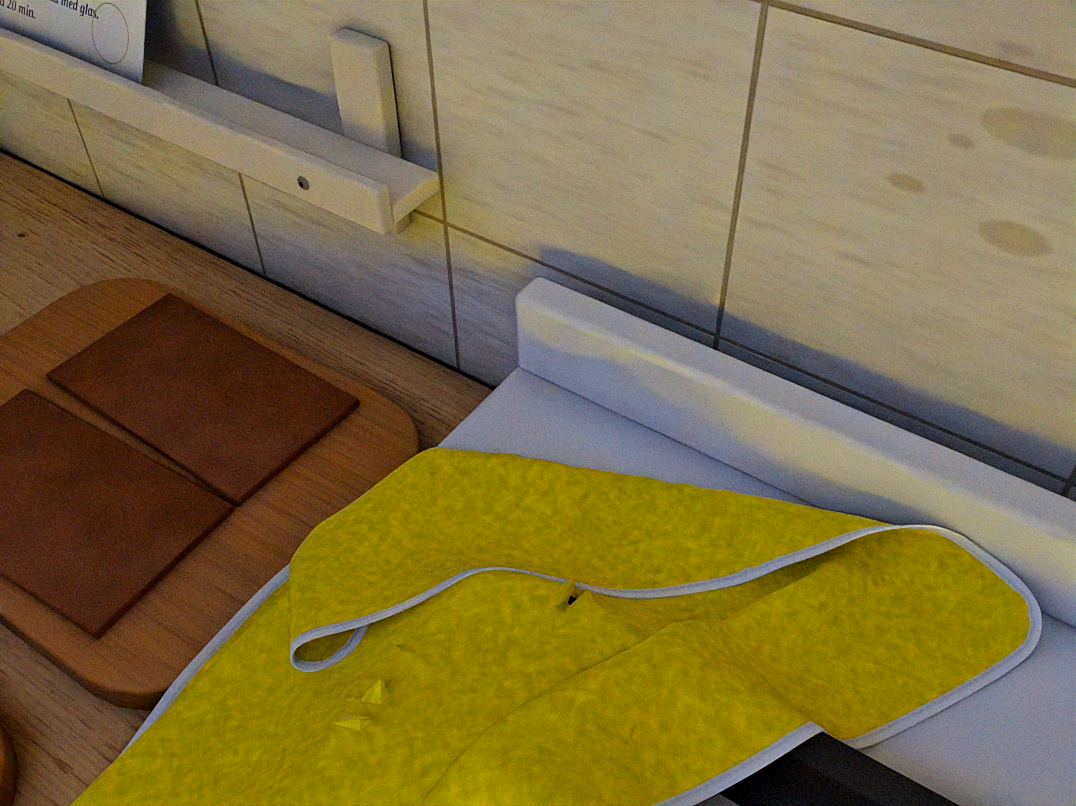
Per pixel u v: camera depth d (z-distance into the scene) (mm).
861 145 372
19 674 467
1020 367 389
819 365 444
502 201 495
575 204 469
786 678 377
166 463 529
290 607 402
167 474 517
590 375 465
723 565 412
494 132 471
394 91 492
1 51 571
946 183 362
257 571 482
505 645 360
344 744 335
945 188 363
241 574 481
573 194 466
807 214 402
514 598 372
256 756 355
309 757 335
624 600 397
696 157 416
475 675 351
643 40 397
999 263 369
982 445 421
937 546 404
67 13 550
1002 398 402
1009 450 415
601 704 331
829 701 372
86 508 503
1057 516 374
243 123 521
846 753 334
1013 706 373
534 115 451
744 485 444
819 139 380
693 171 421
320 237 600
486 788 310
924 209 373
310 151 502
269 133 514
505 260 520
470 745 323
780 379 424
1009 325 381
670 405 447
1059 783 353
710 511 425
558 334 461
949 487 386
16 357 584
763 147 395
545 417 473
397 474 449
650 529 425
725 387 423
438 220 531
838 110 368
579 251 486
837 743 336
